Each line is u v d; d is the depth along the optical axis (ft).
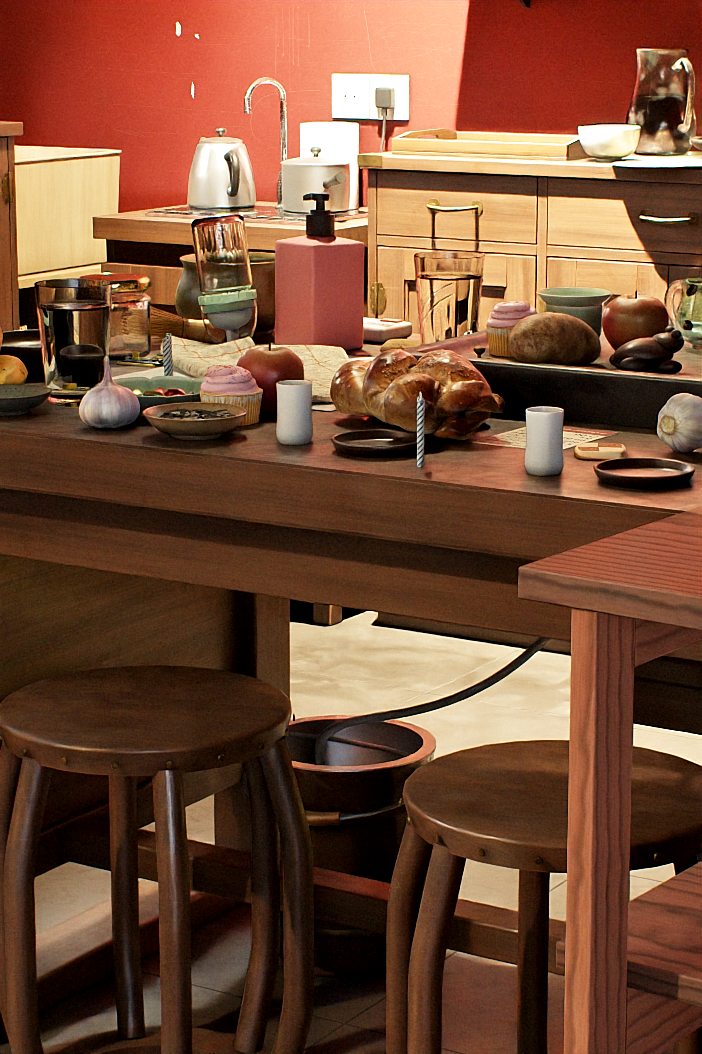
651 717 8.682
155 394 8.175
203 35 16.239
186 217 15.018
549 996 9.439
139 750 7.707
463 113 15.321
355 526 7.266
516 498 6.960
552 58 14.932
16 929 7.900
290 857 8.085
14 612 9.063
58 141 17.028
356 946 9.576
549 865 6.885
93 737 7.802
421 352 8.454
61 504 8.101
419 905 7.601
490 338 8.598
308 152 15.465
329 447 7.621
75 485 7.800
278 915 8.691
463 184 13.965
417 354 8.354
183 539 7.860
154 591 9.786
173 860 7.721
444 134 14.748
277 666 10.448
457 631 14.637
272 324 9.951
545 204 13.717
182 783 7.759
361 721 9.544
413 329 14.336
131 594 9.659
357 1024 9.187
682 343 8.193
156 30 16.430
